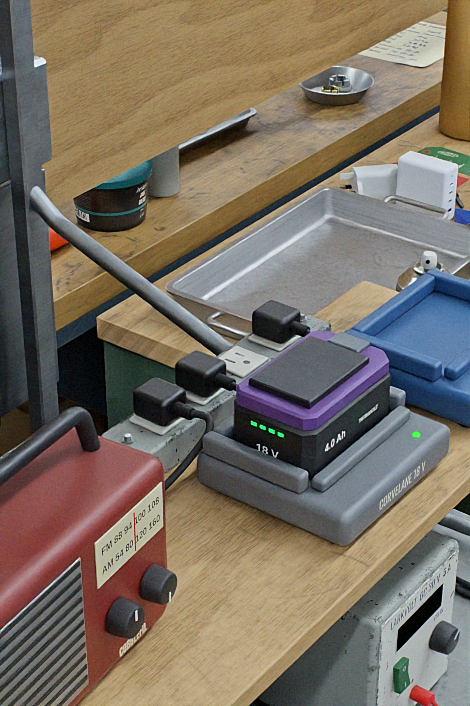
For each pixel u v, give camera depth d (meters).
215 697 0.964
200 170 2.232
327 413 1.088
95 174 1.889
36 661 0.882
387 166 2.124
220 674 0.982
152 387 1.172
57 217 1.350
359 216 2.073
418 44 2.699
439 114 2.368
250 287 1.928
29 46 1.293
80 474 0.941
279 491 1.097
